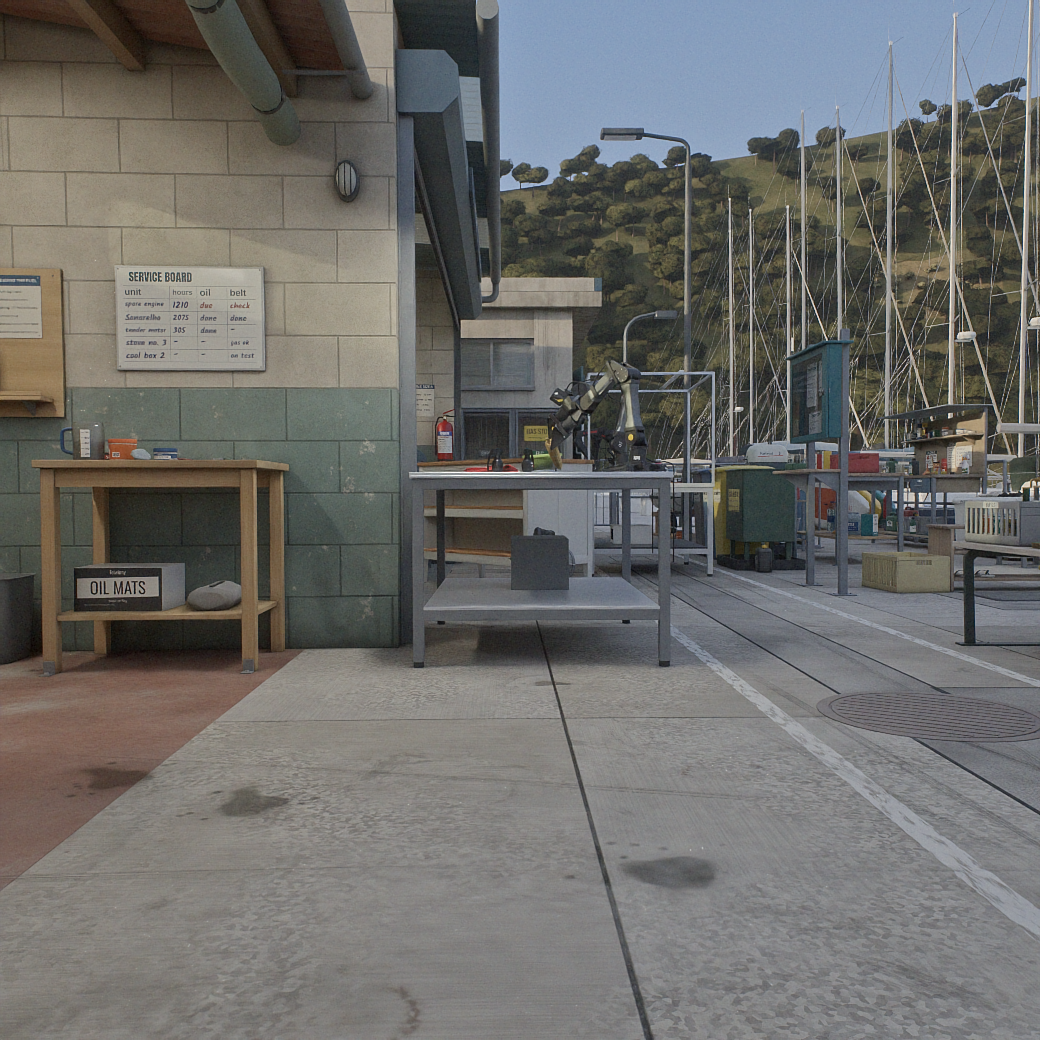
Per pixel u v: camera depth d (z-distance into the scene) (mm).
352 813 2043
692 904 1591
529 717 2898
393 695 3221
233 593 3800
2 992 1338
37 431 4153
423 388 9153
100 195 4132
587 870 1731
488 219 7248
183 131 4132
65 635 4178
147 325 4137
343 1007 1282
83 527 4167
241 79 3439
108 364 4151
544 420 10187
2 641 3865
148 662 3884
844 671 3634
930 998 1308
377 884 1675
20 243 4130
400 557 4303
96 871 1749
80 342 4146
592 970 1375
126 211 4136
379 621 4205
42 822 2011
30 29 4108
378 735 2693
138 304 4134
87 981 1361
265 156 4142
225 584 3889
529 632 4655
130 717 2934
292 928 1511
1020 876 1718
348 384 4175
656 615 3729
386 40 4139
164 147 4132
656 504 14714
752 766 2382
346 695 3226
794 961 1403
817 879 1695
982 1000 1305
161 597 3768
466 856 1799
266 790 2205
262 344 4150
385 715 2933
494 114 5216
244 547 3647
